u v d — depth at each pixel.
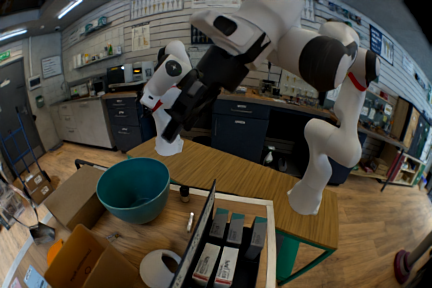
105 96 1.580
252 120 1.383
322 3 0.832
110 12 1.420
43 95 1.827
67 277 0.141
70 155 2.087
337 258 0.804
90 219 0.330
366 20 0.623
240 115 1.387
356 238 0.892
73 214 0.278
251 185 0.744
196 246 0.221
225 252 0.231
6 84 0.880
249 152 1.567
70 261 0.159
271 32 0.162
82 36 1.675
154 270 0.251
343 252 0.829
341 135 0.379
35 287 0.118
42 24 0.882
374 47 0.793
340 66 0.141
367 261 0.634
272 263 0.278
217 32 0.157
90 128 1.985
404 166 1.122
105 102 1.780
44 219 0.309
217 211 0.307
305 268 0.550
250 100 1.272
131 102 1.572
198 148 1.031
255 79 1.668
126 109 1.635
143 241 0.327
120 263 0.199
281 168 1.638
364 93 0.319
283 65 0.232
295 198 0.602
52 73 1.867
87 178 0.389
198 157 0.944
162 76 0.497
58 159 1.976
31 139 1.746
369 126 1.034
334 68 0.146
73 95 1.925
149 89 0.563
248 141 1.505
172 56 0.543
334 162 1.357
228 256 0.225
